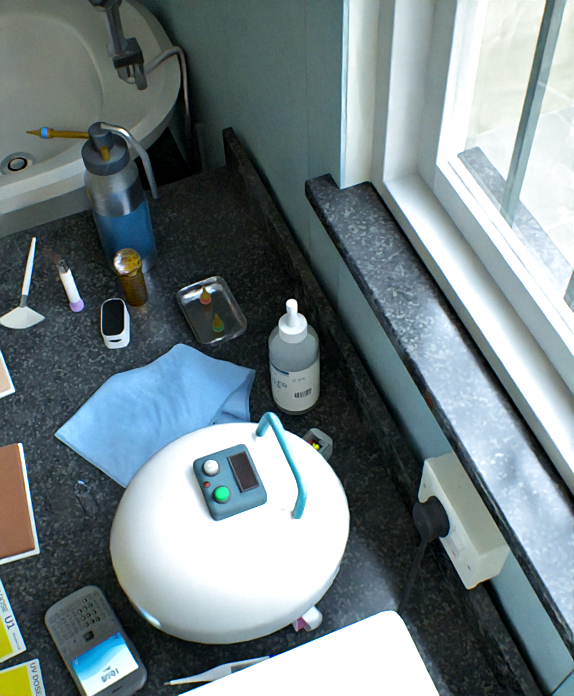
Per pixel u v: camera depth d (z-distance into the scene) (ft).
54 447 3.583
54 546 3.343
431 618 3.127
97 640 3.088
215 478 2.545
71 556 3.317
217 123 4.767
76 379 3.763
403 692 2.094
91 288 4.038
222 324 3.830
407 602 3.164
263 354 3.792
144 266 4.027
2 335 3.912
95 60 4.927
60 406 3.691
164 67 4.780
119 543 2.641
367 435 3.552
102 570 3.281
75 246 4.185
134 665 3.034
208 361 3.729
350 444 3.532
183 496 2.565
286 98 3.384
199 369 3.665
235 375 3.706
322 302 3.644
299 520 2.577
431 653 3.058
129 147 4.491
